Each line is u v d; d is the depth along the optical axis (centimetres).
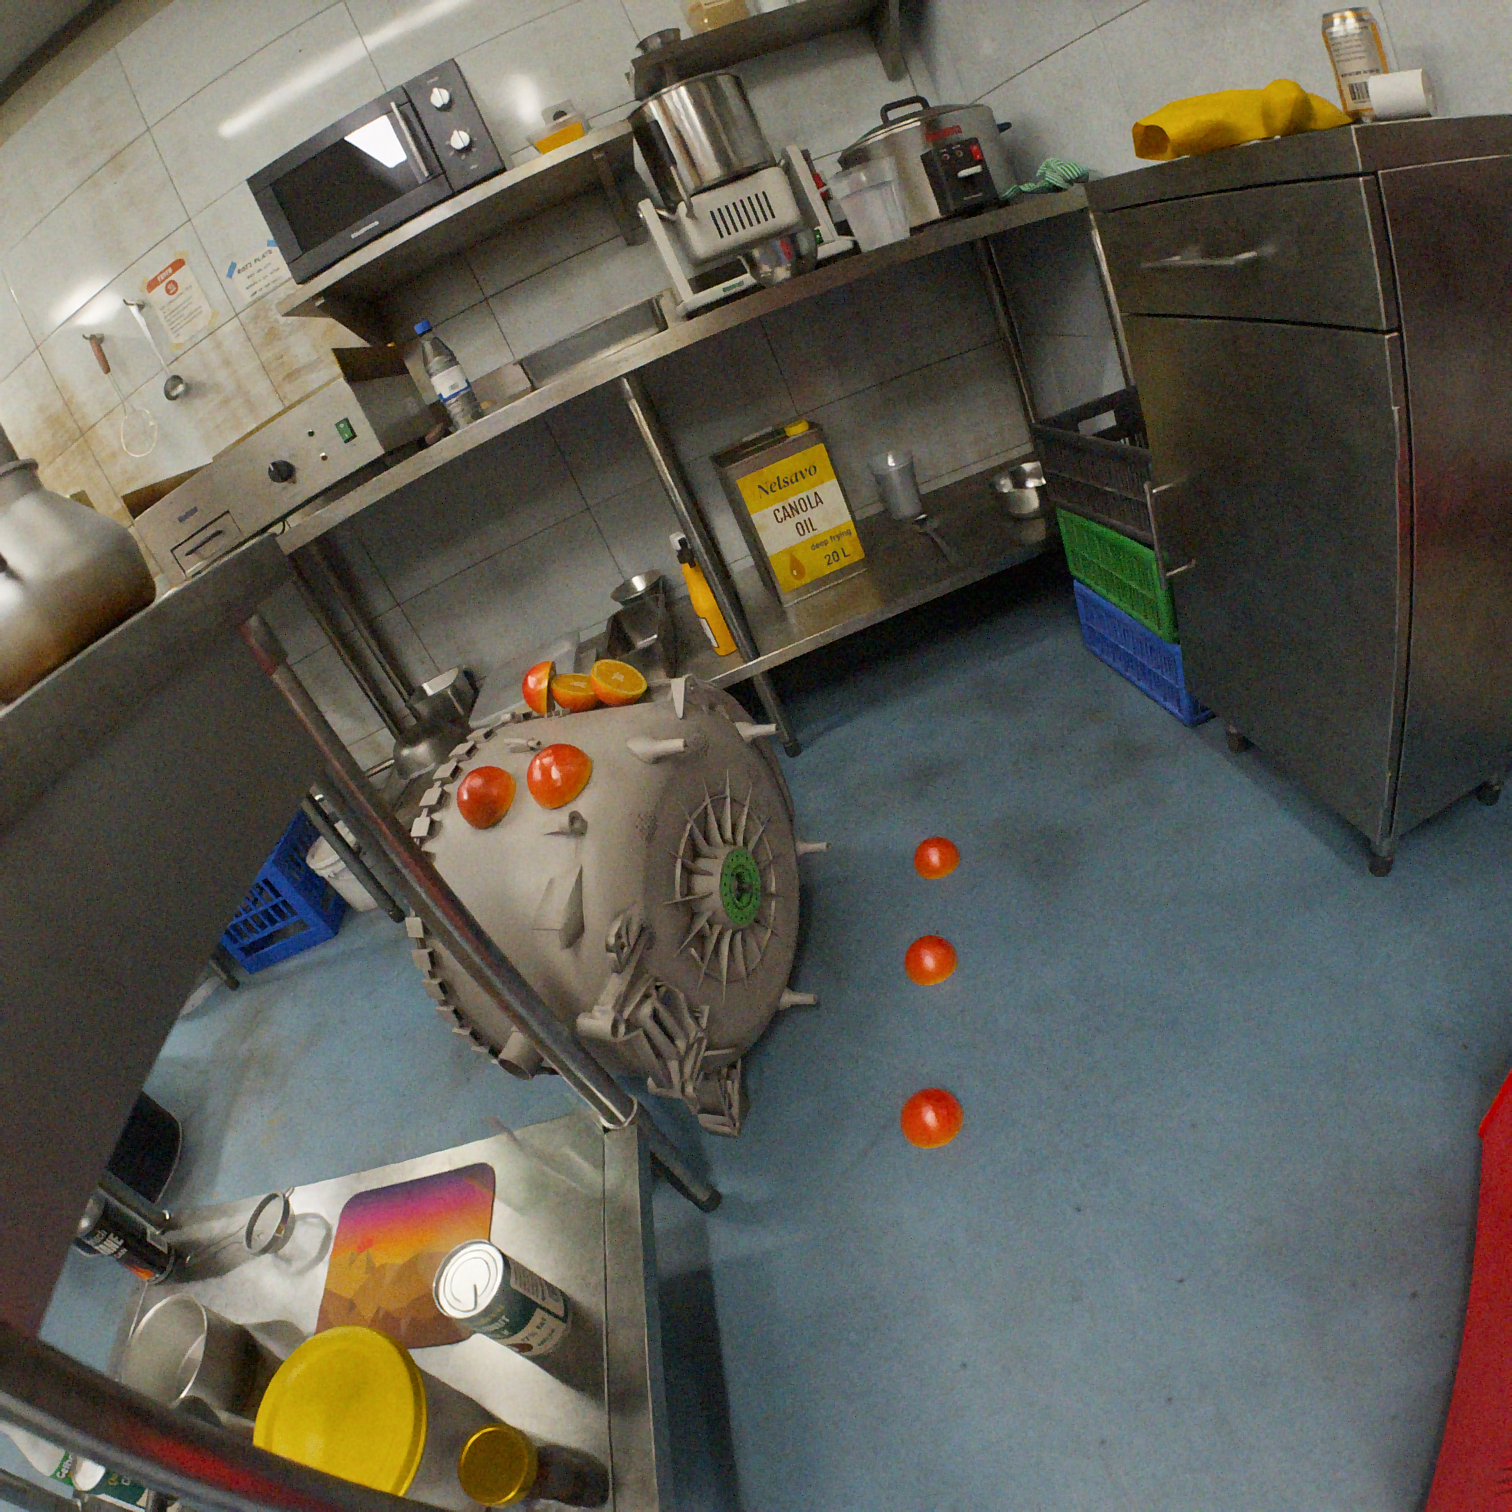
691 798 94.1
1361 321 51.2
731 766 103.1
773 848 111.0
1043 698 152.2
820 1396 66.2
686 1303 80.3
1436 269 46.2
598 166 131.4
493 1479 39.7
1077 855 115.6
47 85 114.2
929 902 120.6
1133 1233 68.3
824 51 149.4
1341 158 43.3
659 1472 46.7
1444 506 57.3
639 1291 60.9
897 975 111.2
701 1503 59.4
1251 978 85.9
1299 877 93.8
